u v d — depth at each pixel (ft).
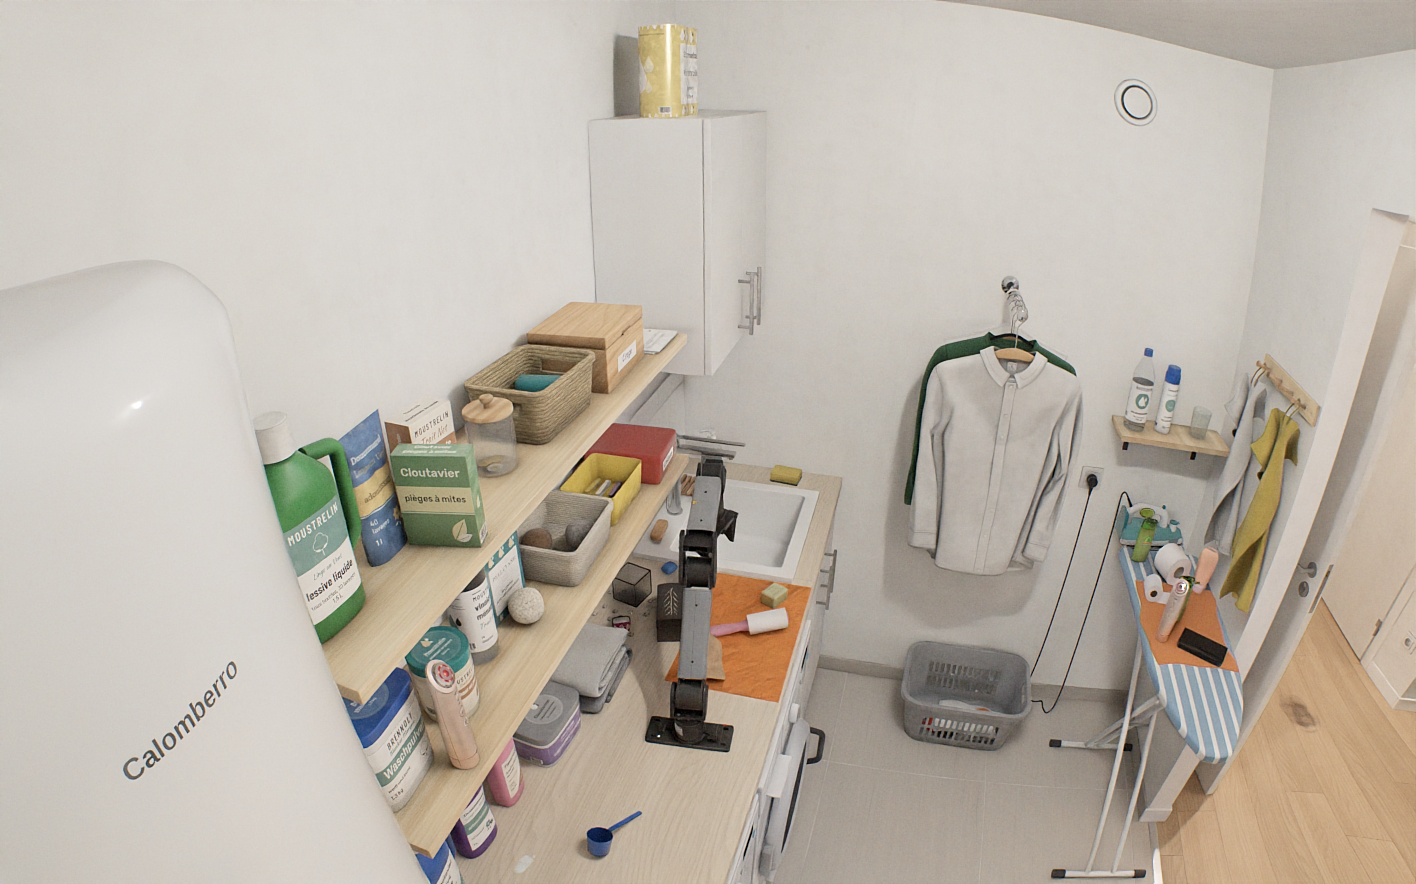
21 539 0.677
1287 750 7.314
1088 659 8.710
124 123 1.846
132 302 0.980
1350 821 6.190
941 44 6.305
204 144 2.246
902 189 7.075
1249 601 5.489
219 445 1.126
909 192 7.067
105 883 0.813
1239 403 5.885
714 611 6.542
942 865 6.969
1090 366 7.216
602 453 5.868
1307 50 3.964
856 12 6.407
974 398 6.894
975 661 9.033
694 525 5.297
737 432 8.810
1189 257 6.351
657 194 5.575
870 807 7.809
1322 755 7.098
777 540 8.505
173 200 2.167
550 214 5.152
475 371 4.511
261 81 2.442
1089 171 6.377
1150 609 6.316
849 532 8.948
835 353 8.043
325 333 3.179
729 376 8.531
